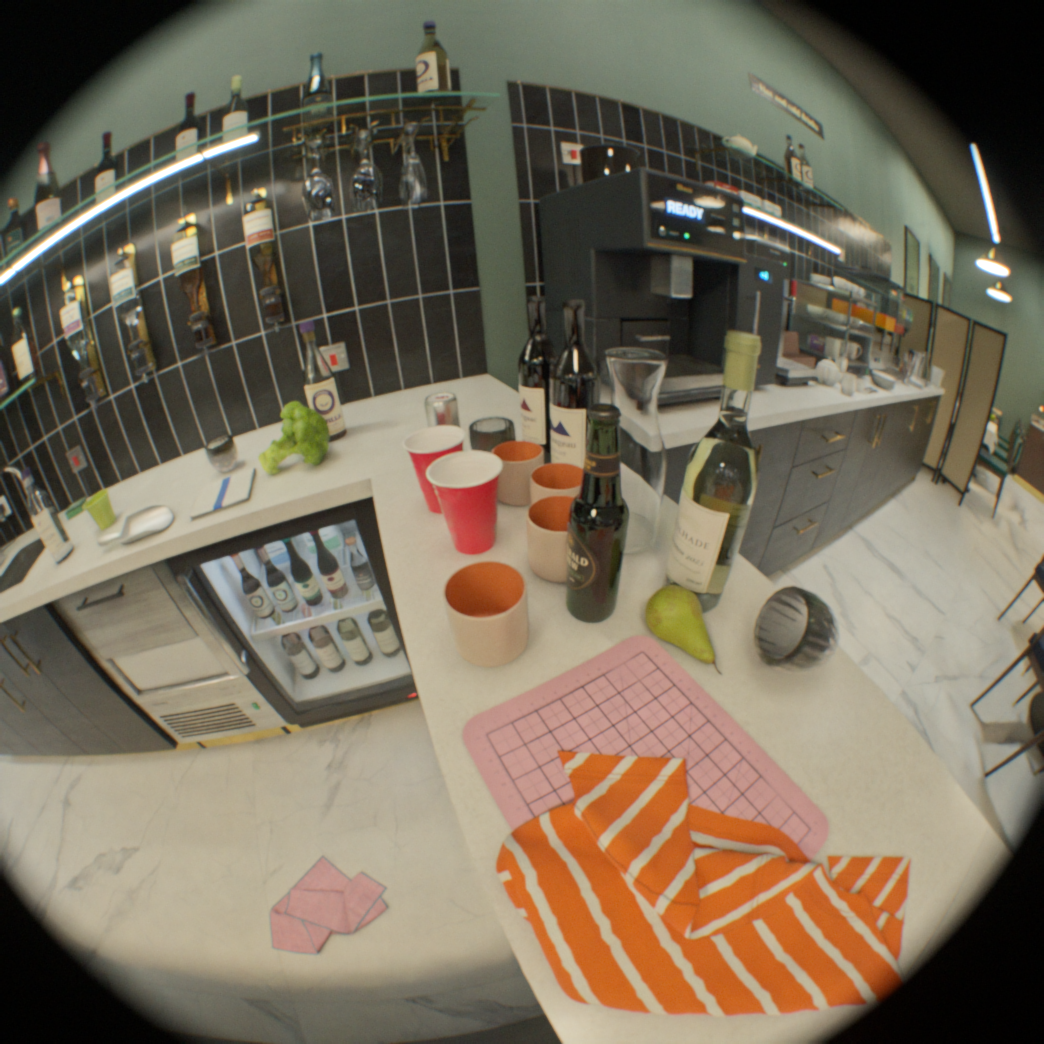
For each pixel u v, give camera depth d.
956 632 1.055
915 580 1.409
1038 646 0.423
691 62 0.719
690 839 0.216
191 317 0.796
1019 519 1.526
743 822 0.225
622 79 0.779
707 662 0.357
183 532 0.663
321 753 1.146
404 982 0.528
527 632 0.396
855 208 1.326
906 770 0.196
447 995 0.501
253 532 0.758
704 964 0.127
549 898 0.190
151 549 0.638
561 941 0.163
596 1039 0.096
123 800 0.814
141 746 0.920
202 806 0.906
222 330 0.927
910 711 0.887
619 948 0.156
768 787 0.244
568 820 0.253
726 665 0.360
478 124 0.826
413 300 1.109
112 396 0.843
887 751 0.224
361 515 0.836
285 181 0.750
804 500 1.310
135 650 0.774
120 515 0.777
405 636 0.435
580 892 0.194
